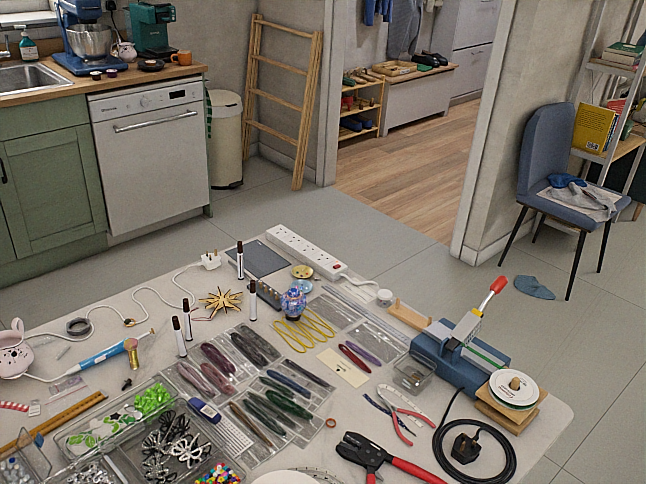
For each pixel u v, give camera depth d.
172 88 2.747
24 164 2.429
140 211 2.924
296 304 1.345
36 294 2.614
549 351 2.471
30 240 2.594
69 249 2.795
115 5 2.911
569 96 2.946
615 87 3.249
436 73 4.738
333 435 1.107
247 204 3.471
